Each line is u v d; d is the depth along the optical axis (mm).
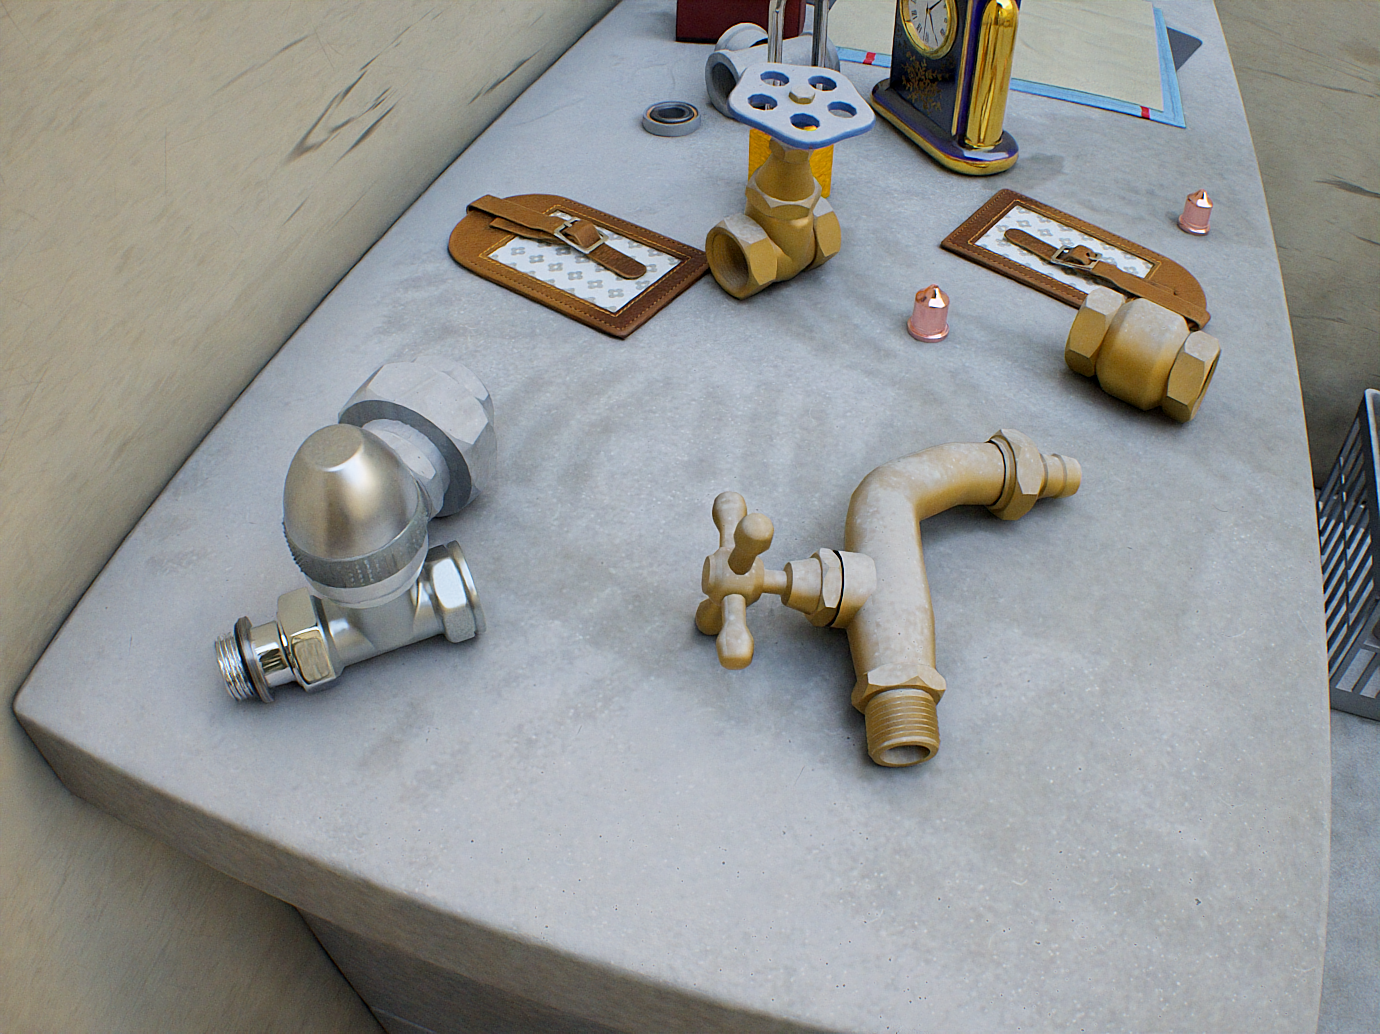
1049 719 335
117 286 355
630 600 367
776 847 306
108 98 320
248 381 451
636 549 383
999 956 282
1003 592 370
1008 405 435
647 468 409
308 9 416
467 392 369
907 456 369
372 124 493
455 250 502
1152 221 538
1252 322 480
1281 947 276
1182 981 273
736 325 468
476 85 580
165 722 329
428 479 357
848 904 294
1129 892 293
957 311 478
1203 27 752
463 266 496
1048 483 382
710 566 329
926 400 437
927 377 446
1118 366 417
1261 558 380
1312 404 1205
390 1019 672
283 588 369
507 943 293
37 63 279
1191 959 277
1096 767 323
